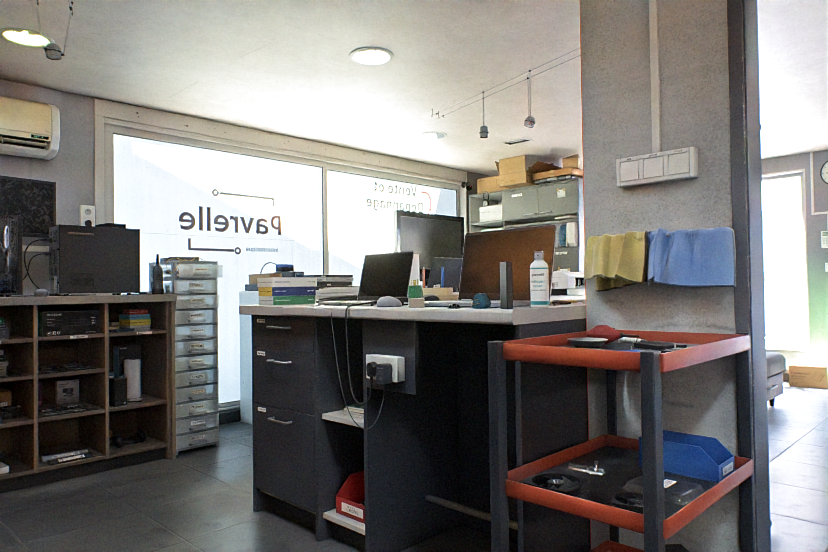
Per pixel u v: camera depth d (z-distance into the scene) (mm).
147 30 2859
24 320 3141
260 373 2604
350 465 2429
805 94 3988
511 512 2281
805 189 5787
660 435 1168
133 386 3571
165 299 3452
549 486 1424
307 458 2362
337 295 3142
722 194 1638
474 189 6532
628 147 1824
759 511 1592
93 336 3221
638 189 1802
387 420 2185
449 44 3078
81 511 2673
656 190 1764
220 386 4426
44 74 3412
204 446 3760
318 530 2313
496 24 2852
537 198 5766
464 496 2442
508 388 2291
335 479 2374
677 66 1722
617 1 1849
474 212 6415
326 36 2958
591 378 1908
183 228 4255
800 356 5813
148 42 2997
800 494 2749
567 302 2045
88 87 3639
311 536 2364
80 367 3262
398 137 4960
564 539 1808
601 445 1822
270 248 4753
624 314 1832
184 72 3415
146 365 3700
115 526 2496
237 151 4550
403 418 2243
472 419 2413
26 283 3536
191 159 4309
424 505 2311
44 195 3460
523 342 1544
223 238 4470
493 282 2185
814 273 5734
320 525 2318
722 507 1637
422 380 2319
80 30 2848
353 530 2200
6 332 2980
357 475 2404
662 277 1669
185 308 3672
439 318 1823
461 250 5968
